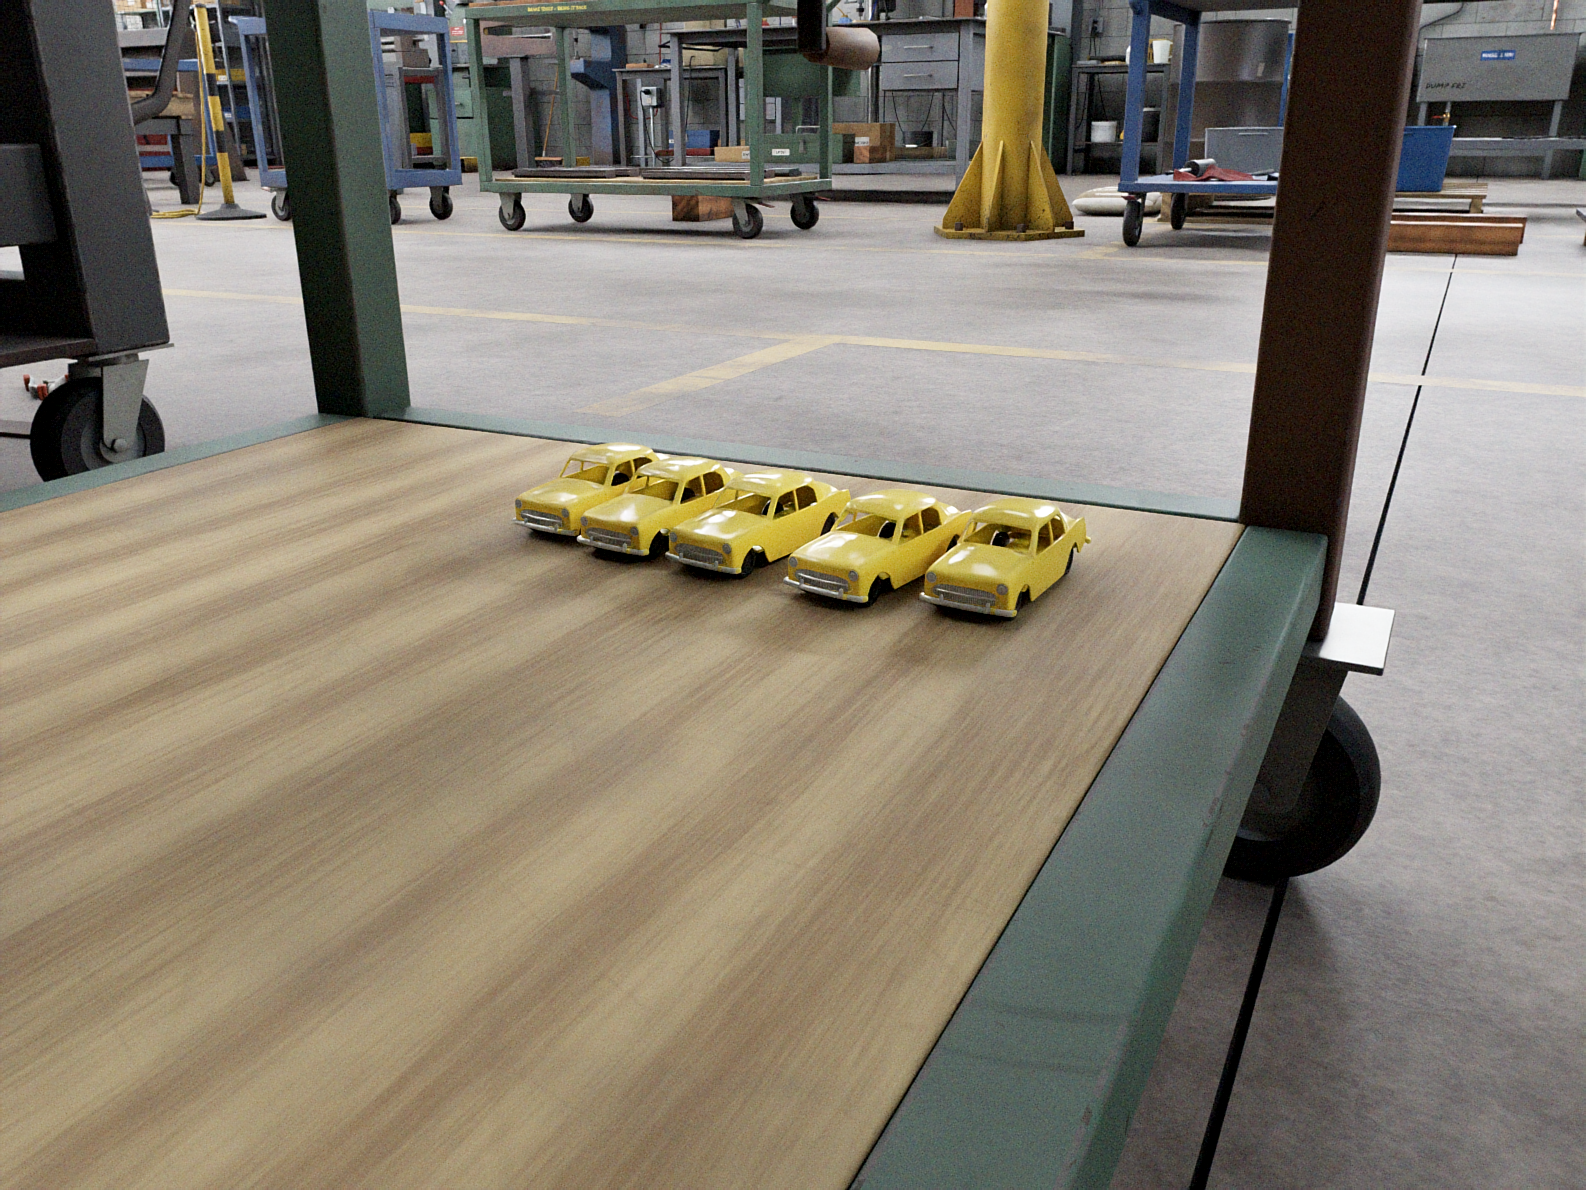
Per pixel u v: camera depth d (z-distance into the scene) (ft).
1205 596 1.895
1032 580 1.807
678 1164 0.861
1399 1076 1.940
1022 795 1.326
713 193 15.722
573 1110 0.909
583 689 1.584
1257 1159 1.789
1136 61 13.826
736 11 15.844
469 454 2.719
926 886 1.170
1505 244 13.178
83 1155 0.873
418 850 1.236
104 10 4.458
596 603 1.868
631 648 1.707
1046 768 1.380
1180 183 13.989
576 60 37.761
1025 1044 0.969
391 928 1.117
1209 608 1.825
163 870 1.207
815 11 2.650
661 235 16.551
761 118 15.220
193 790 1.352
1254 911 2.347
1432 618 3.704
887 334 8.716
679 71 23.163
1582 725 3.047
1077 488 2.424
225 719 1.514
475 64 16.719
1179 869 1.192
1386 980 2.156
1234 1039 2.037
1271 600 1.853
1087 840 1.242
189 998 1.029
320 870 1.205
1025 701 1.540
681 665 1.652
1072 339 8.445
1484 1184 1.743
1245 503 2.198
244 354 8.199
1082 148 33.413
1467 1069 1.953
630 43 39.610
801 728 1.477
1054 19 32.863
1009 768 1.381
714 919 1.125
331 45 2.829
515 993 1.032
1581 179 27.618
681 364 7.710
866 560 1.815
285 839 1.258
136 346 4.759
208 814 1.305
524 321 9.452
